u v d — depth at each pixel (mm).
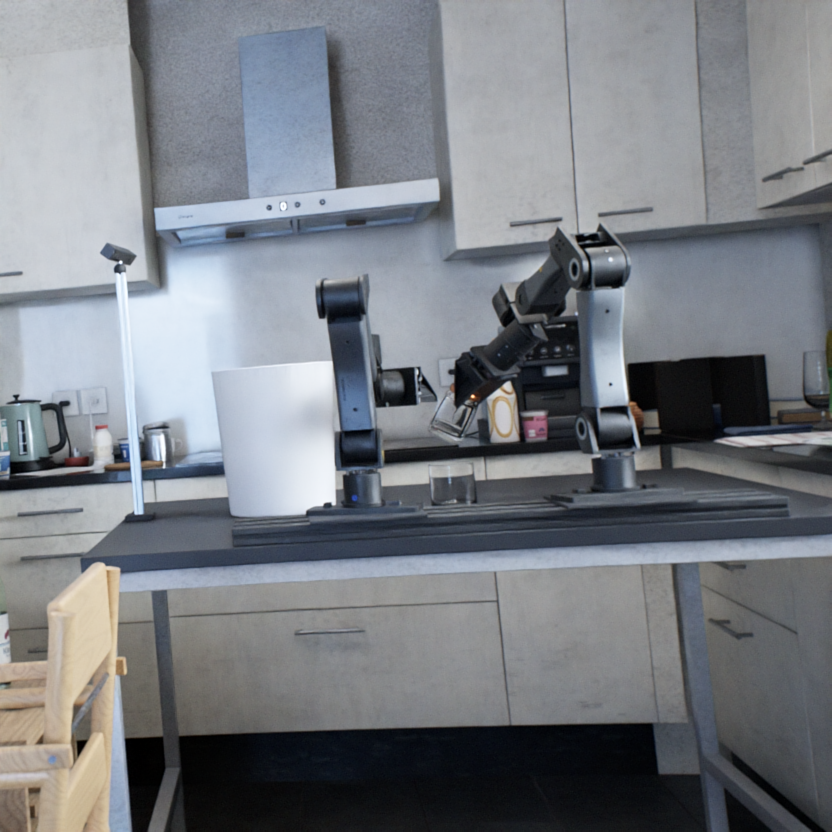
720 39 3685
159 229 3748
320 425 2588
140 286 4082
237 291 4201
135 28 4243
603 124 3708
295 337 4178
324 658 3590
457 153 3761
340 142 4158
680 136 3682
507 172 3743
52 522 3689
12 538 3718
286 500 2566
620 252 2146
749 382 3468
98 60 3899
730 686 3159
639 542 2083
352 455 2215
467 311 4105
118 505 3663
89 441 4273
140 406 4249
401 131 4133
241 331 4201
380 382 2324
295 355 4178
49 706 1315
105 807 1642
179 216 3739
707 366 3512
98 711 1636
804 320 3979
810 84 3046
